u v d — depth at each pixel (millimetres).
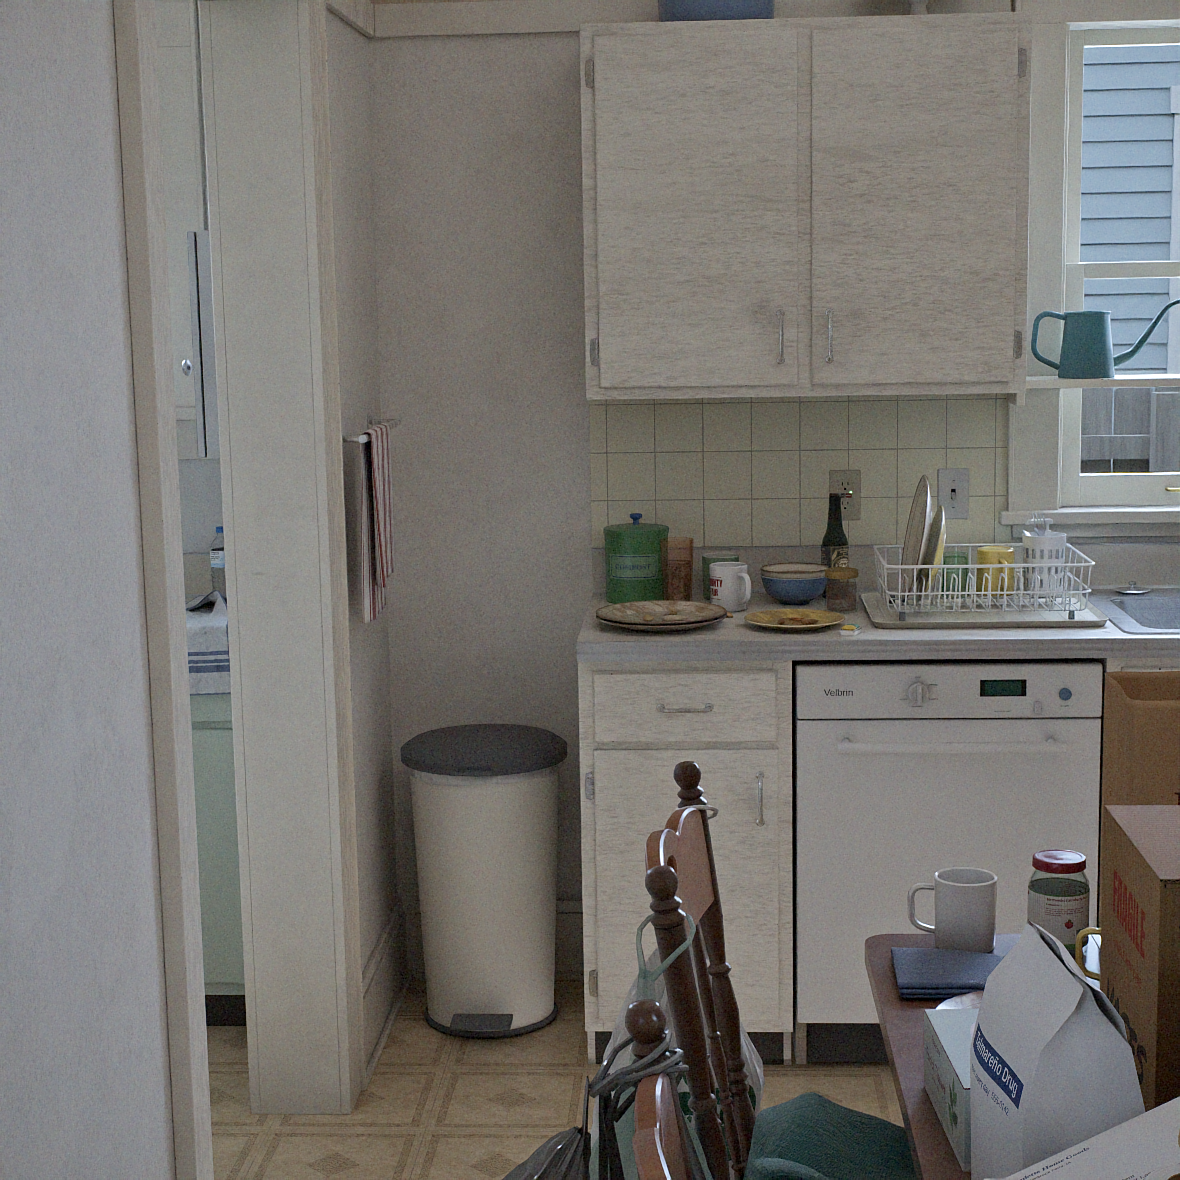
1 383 2070
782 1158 2418
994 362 4112
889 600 4297
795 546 4506
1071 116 4426
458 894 4280
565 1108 3963
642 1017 1706
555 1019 4439
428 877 4325
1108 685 2593
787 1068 4141
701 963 2504
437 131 4421
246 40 3639
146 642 2600
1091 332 4261
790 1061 4159
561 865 4667
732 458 4489
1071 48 4404
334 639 3820
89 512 2363
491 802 4230
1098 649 3878
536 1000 4365
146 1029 2584
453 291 4474
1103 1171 1600
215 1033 4396
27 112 2159
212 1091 4080
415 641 4604
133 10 2477
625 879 4028
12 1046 2085
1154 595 4345
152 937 2615
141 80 2495
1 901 2056
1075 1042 1742
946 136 4047
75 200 2322
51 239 2235
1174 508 4441
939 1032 2116
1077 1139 1745
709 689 3958
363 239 4315
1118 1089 1739
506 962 4306
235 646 3817
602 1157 1760
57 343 2252
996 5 4294
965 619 4081
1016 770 3951
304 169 3669
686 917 2126
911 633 3966
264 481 3764
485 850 4250
